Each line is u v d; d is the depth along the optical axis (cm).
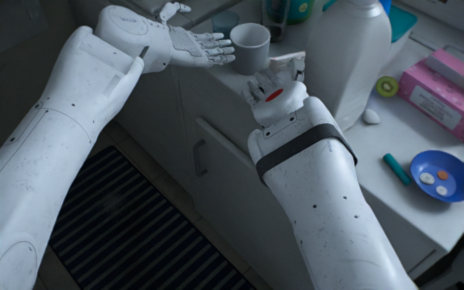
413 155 68.9
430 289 107.2
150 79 120.5
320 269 32.8
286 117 43.6
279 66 81.0
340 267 31.3
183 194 170.4
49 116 39.5
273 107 46.7
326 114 40.3
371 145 70.5
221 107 89.4
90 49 47.3
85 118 42.0
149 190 171.6
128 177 176.1
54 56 154.8
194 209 165.7
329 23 55.7
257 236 113.8
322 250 33.0
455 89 70.5
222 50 72.3
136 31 52.4
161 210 165.3
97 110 44.1
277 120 47.4
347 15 53.3
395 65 83.8
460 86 70.8
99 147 187.8
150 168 179.4
